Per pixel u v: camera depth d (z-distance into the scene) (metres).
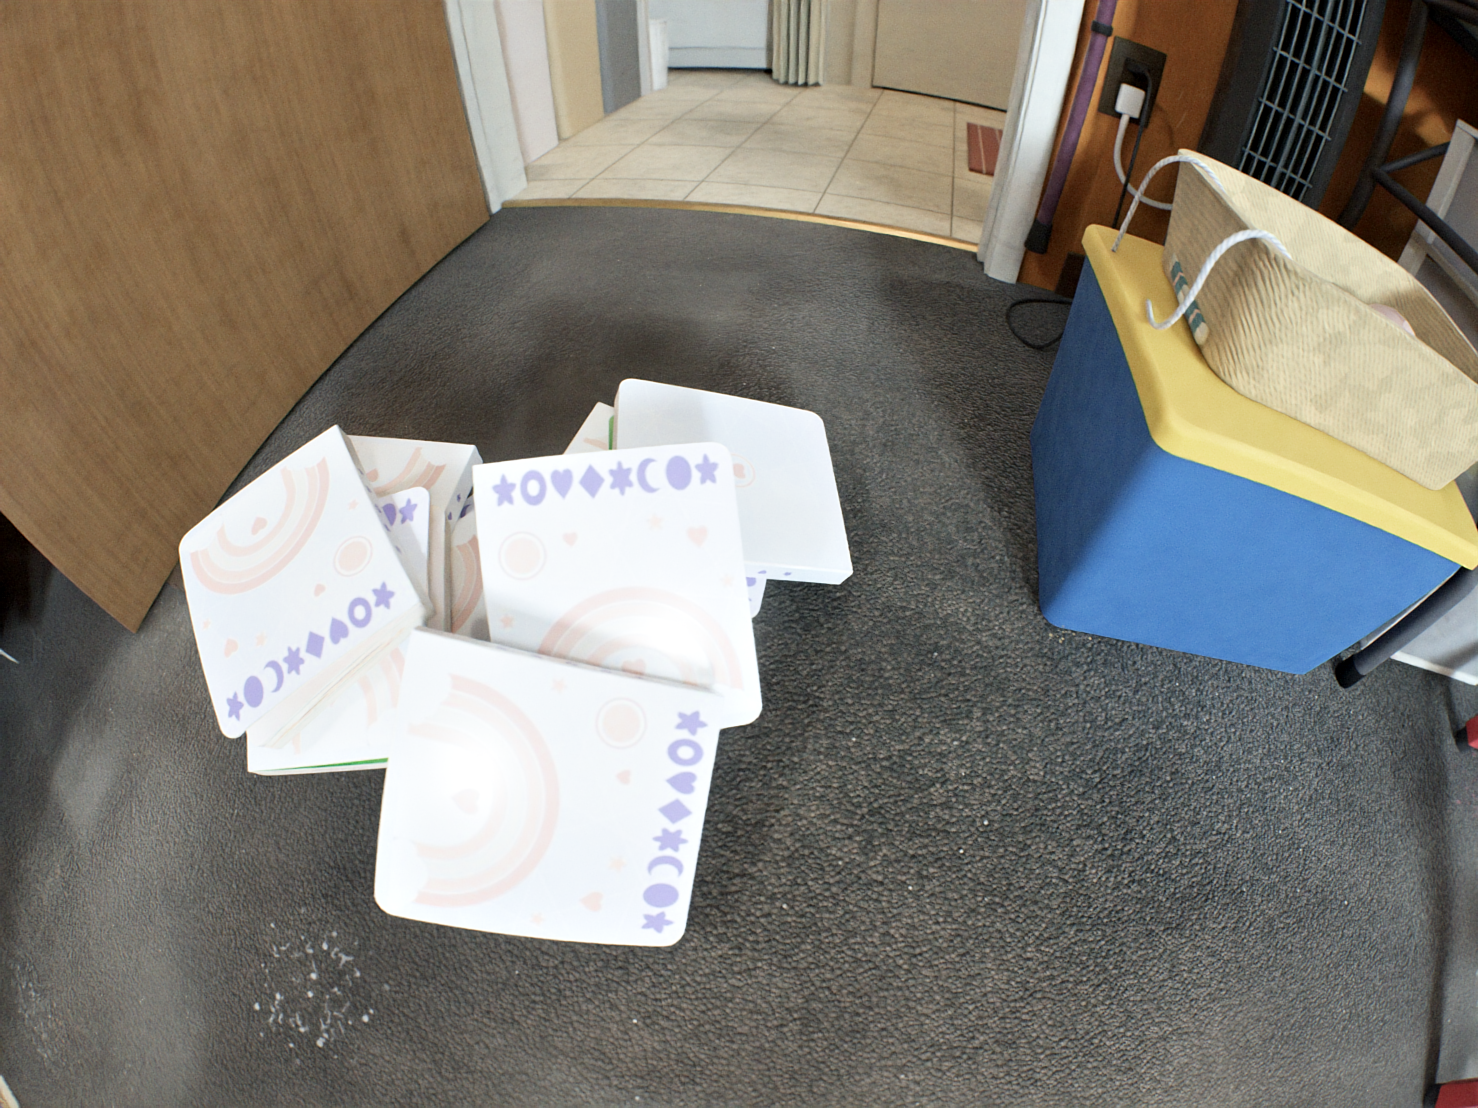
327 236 0.592
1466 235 0.348
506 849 0.290
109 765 0.370
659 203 0.920
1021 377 0.660
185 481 0.492
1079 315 0.445
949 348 0.686
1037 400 0.637
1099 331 0.394
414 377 0.669
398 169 0.660
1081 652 0.464
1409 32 0.168
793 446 0.502
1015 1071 0.288
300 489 0.346
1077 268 0.731
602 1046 0.305
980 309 0.741
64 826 0.318
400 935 0.335
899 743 0.426
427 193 0.738
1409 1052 0.192
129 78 0.211
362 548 0.330
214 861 0.342
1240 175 0.301
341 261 0.633
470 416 0.622
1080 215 0.673
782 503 0.469
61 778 0.347
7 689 0.390
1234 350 0.270
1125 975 0.317
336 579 0.318
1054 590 0.451
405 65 0.568
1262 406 0.284
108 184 0.260
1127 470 0.330
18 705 0.382
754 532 0.447
